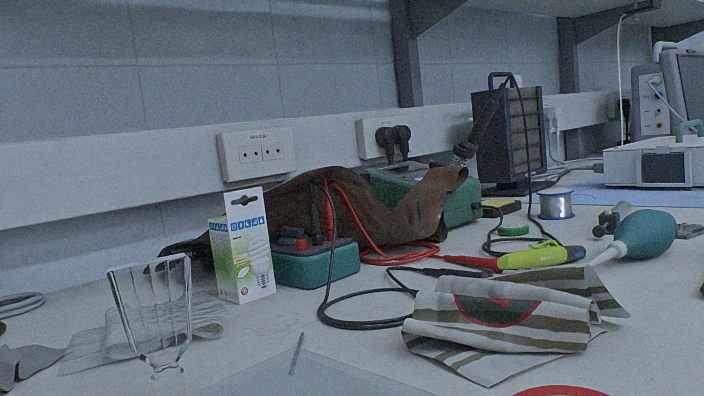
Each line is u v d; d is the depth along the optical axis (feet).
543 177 4.246
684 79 4.631
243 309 1.765
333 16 3.383
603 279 1.638
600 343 1.206
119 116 2.537
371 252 2.364
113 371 1.376
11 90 2.246
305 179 1.857
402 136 3.217
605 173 3.248
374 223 2.137
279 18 3.117
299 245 1.944
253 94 3.014
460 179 2.533
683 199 2.683
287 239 2.072
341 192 2.094
